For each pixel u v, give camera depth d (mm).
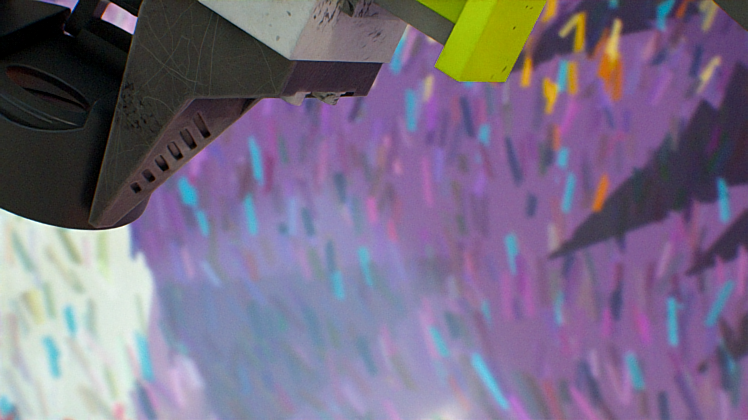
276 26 334
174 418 571
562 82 663
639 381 588
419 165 637
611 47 675
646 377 589
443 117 650
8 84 377
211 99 363
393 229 619
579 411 580
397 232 619
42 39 404
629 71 668
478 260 613
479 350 592
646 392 585
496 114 652
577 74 666
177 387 578
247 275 605
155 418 571
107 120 372
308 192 627
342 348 590
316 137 642
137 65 357
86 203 382
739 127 654
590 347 595
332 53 345
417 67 664
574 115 654
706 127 654
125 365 582
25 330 588
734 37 681
